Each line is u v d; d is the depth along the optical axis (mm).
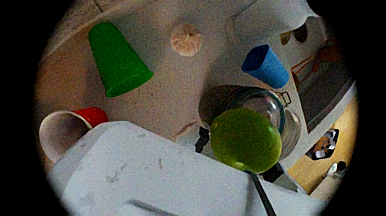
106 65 194
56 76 230
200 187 61
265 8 209
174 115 306
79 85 246
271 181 129
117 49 199
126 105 276
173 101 300
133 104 280
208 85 314
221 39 303
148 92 283
